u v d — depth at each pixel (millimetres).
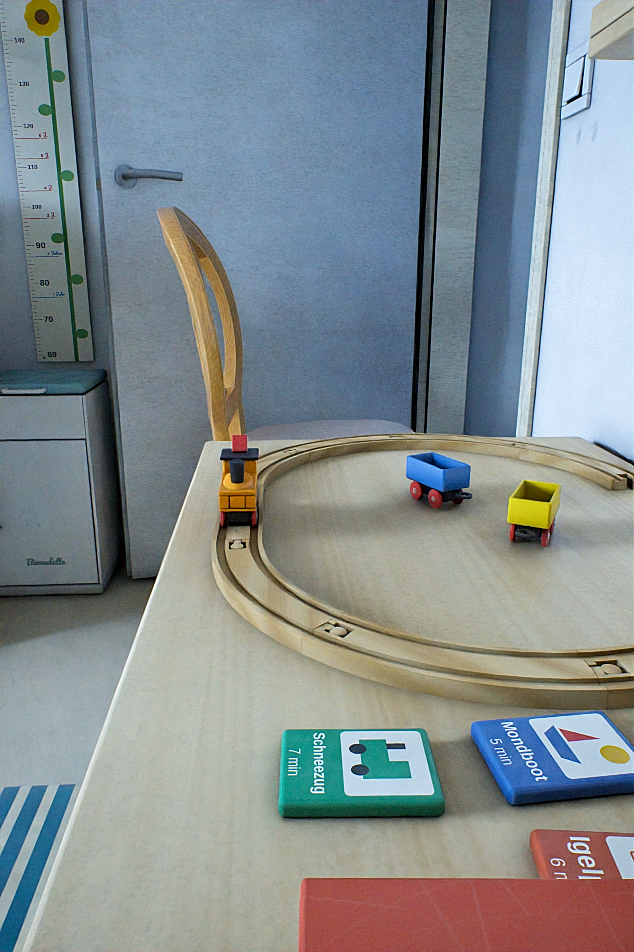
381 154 1832
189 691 378
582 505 678
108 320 1759
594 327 963
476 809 296
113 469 2006
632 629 444
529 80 1900
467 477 659
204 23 1624
